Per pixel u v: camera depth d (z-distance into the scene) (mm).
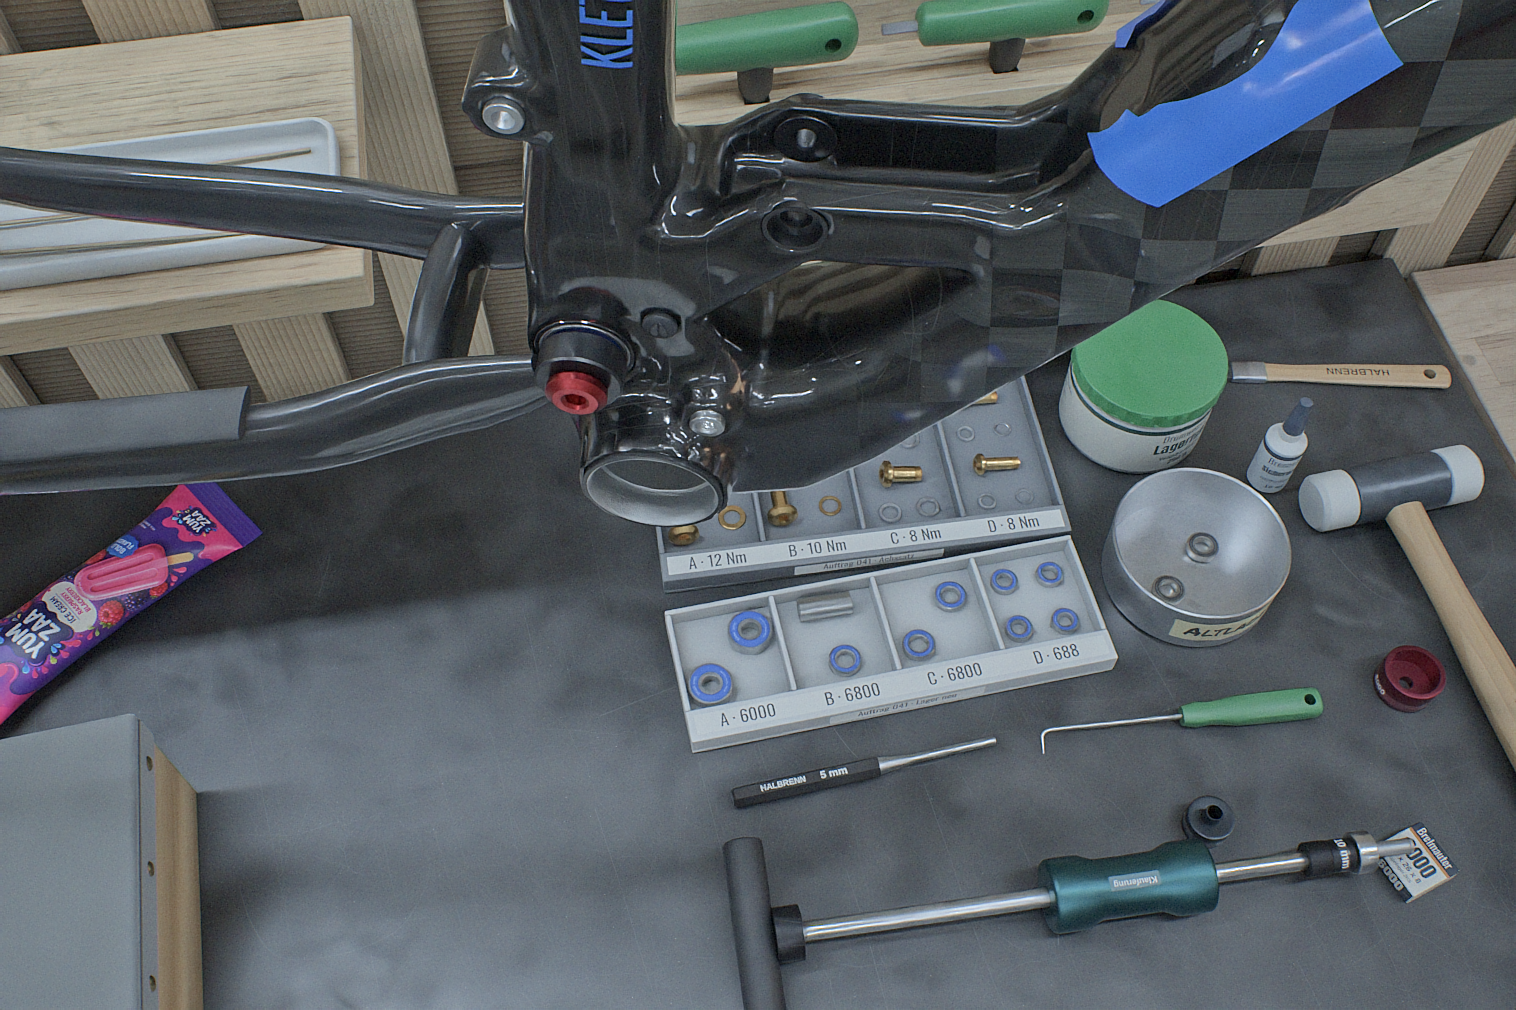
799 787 799
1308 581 878
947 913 748
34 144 663
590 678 845
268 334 890
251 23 724
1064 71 724
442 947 762
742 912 741
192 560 864
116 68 690
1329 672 846
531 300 437
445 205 484
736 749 821
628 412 464
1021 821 798
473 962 758
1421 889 765
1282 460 880
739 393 456
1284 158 342
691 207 401
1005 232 384
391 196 493
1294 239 928
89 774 702
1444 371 956
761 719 813
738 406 456
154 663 850
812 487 912
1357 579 879
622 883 780
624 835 794
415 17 720
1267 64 326
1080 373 883
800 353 455
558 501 910
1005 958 758
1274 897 775
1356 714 832
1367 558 887
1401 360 968
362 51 731
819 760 817
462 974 754
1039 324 406
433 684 843
